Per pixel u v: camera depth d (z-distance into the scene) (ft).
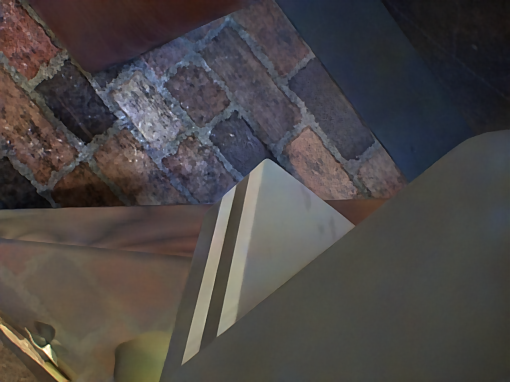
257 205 0.415
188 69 4.346
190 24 3.048
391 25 4.821
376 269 0.210
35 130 4.032
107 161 4.164
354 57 4.718
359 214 0.896
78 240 1.556
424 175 0.218
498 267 0.178
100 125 4.156
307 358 0.210
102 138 4.158
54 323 2.358
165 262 1.196
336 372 0.198
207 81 4.385
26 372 3.979
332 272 0.224
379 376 0.186
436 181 0.213
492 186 0.197
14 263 2.126
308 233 0.433
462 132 4.993
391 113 4.802
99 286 1.607
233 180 4.425
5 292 2.639
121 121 4.199
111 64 3.809
